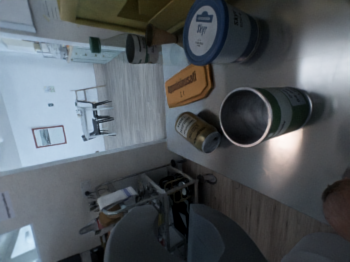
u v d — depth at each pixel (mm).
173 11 363
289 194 290
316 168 252
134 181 1857
